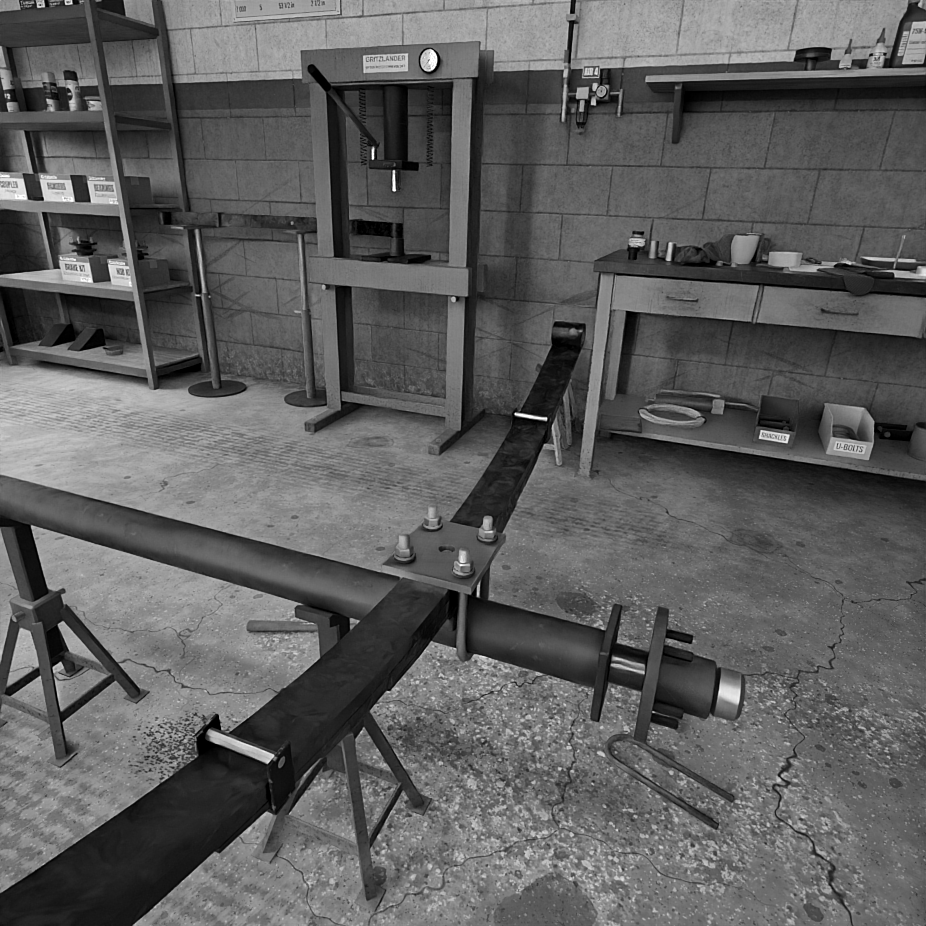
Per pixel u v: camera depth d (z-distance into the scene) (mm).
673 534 2240
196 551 1008
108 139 3111
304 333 3378
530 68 2736
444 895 1068
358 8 2910
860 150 2418
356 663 641
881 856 1155
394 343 3462
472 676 1553
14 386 3598
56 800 1210
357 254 3081
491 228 3043
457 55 2415
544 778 1288
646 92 2609
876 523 2363
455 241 2688
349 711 583
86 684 1491
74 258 3615
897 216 2448
